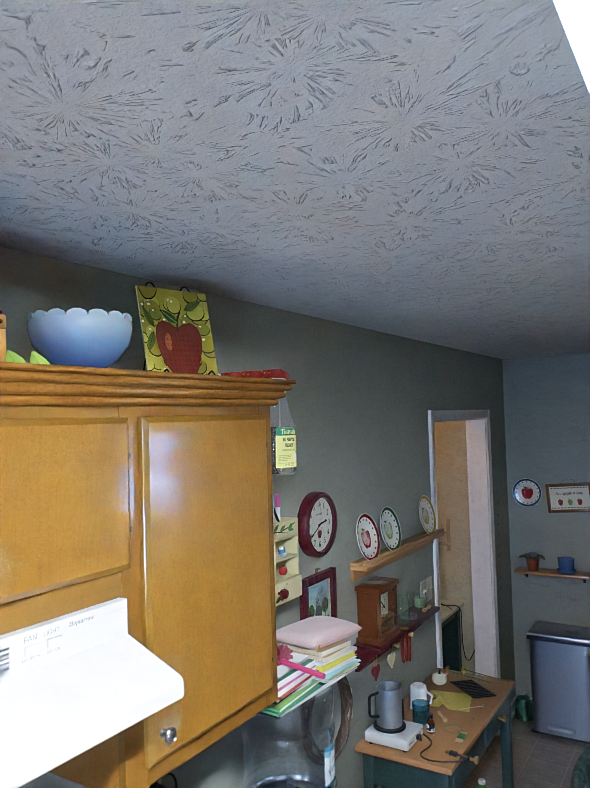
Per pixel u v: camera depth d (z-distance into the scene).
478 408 4.356
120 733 1.294
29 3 0.624
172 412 1.443
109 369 1.231
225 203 1.214
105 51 0.708
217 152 0.983
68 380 1.163
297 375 2.472
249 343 2.224
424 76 0.780
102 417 1.277
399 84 0.797
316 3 0.637
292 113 0.865
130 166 1.027
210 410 1.552
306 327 2.543
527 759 4.078
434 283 2.008
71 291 1.611
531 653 4.454
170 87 0.788
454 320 2.811
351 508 2.787
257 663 1.628
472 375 4.280
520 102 0.852
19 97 0.802
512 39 0.708
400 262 1.721
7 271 1.466
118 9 0.637
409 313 2.583
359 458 2.870
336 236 1.457
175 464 1.414
